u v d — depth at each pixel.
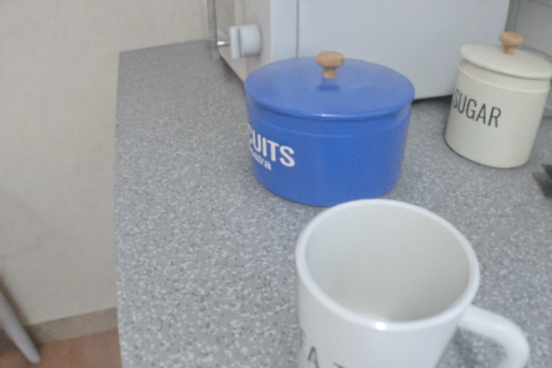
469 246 0.174
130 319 0.258
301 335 0.188
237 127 0.492
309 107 0.312
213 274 0.293
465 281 0.168
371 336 0.146
